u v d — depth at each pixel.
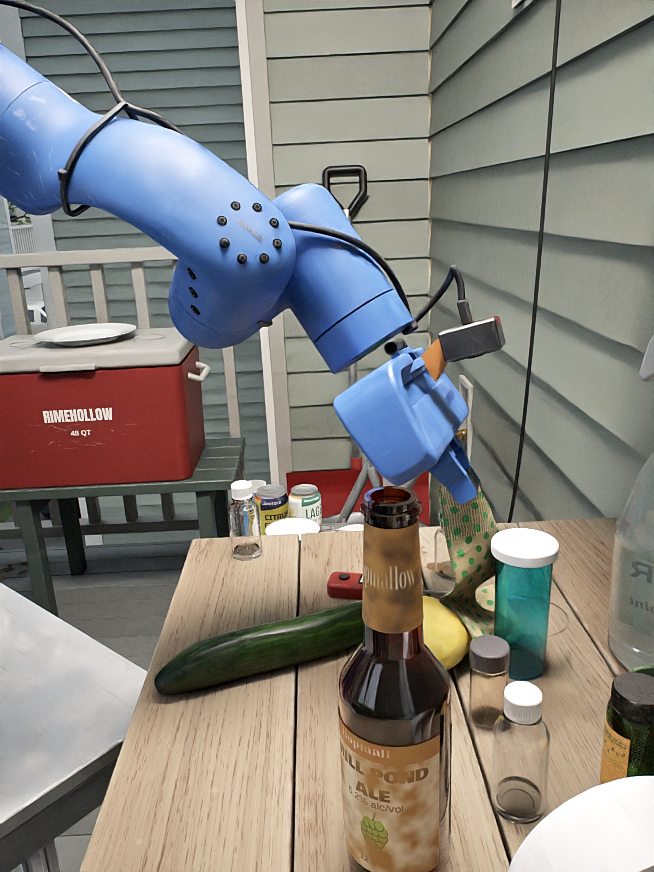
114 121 0.464
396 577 0.352
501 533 0.567
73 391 1.846
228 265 0.447
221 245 0.443
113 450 1.902
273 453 2.416
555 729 0.516
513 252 1.322
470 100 1.584
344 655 0.612
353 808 0.392
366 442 0.474
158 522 2.427
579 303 0.997
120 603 2.171
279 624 0.592
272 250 0.455
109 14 4.677
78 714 0.691
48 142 0.466
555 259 1.099
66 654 0.786
